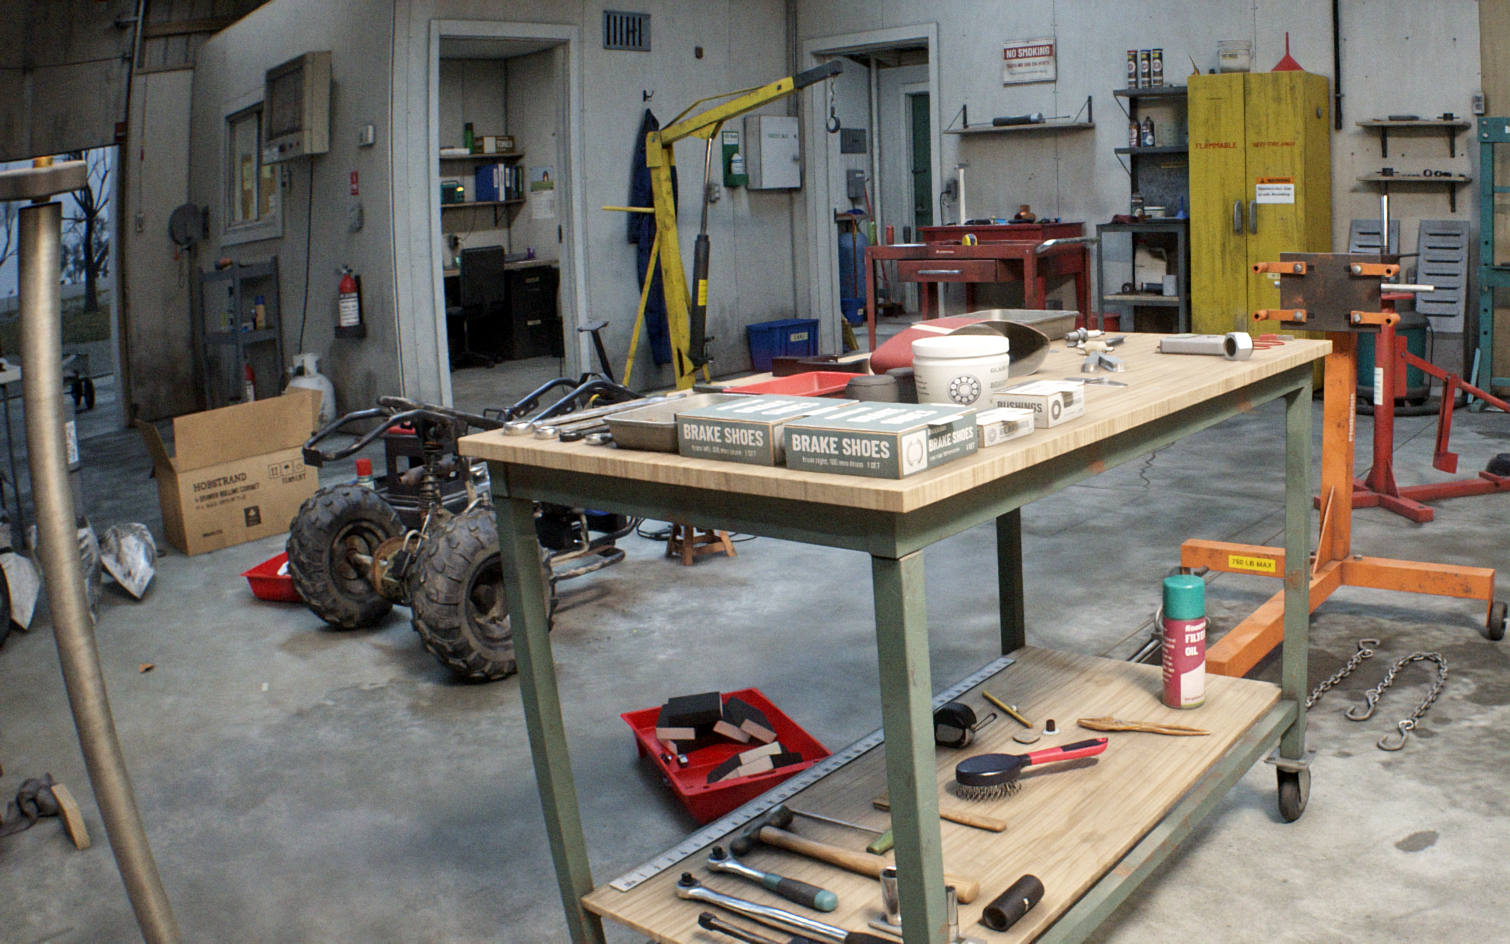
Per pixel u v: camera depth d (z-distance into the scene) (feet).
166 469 12.163
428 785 7.090
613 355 23.213
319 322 20.135
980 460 3.638
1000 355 4.345
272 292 21.021
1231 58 21.204
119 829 1.355
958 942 4.293
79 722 1.304
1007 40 24.259
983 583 11.443
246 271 20.108
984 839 5.121
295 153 18.694
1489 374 20.124
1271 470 15.843
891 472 3.409
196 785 6.542
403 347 18.962
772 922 4.372
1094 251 24.177
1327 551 9.914
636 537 13.168
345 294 18.915
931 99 25.214
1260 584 11.214
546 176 31.102
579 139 21.963
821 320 27.526
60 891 4.726
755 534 3.669
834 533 3.525
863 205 38.591
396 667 9.106
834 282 27.758
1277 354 5.884
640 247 23.456
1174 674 6.433
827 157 27.230
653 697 8.734
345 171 19.059
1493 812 6.770
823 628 10.259
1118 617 10.435
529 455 4.000
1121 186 23.687
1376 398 13.757
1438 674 8.909
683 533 13.320
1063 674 6.989
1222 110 20.972
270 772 6.959
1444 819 6.739
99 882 4.947
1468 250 20.622
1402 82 20.910
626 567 12.036
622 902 4.517
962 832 5.183
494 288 28.893
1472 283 20.973
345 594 9.699
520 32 20.340
